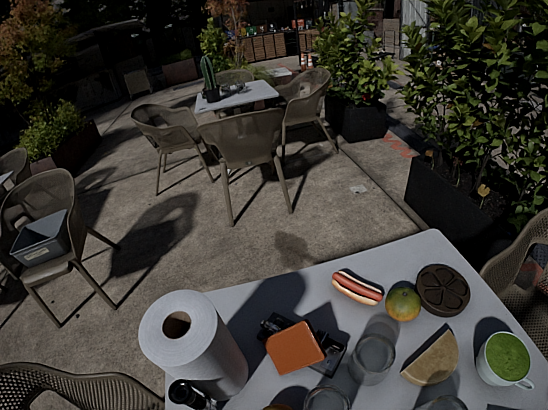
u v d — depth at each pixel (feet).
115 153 11.807
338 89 9.024
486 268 2.133
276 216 6.445
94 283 4.348
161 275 5.393
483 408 1.044
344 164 7.916
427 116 4.820
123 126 15.542
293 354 1.457
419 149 7.948
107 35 24.146
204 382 1.134
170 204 7.522
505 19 2.677
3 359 3.712
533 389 1.000
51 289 5.304
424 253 2.079
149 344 1.041
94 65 27.767
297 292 2.007
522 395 1.005
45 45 8.655
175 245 6.100
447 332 1.418
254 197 7.203
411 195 5.808
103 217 7.507
